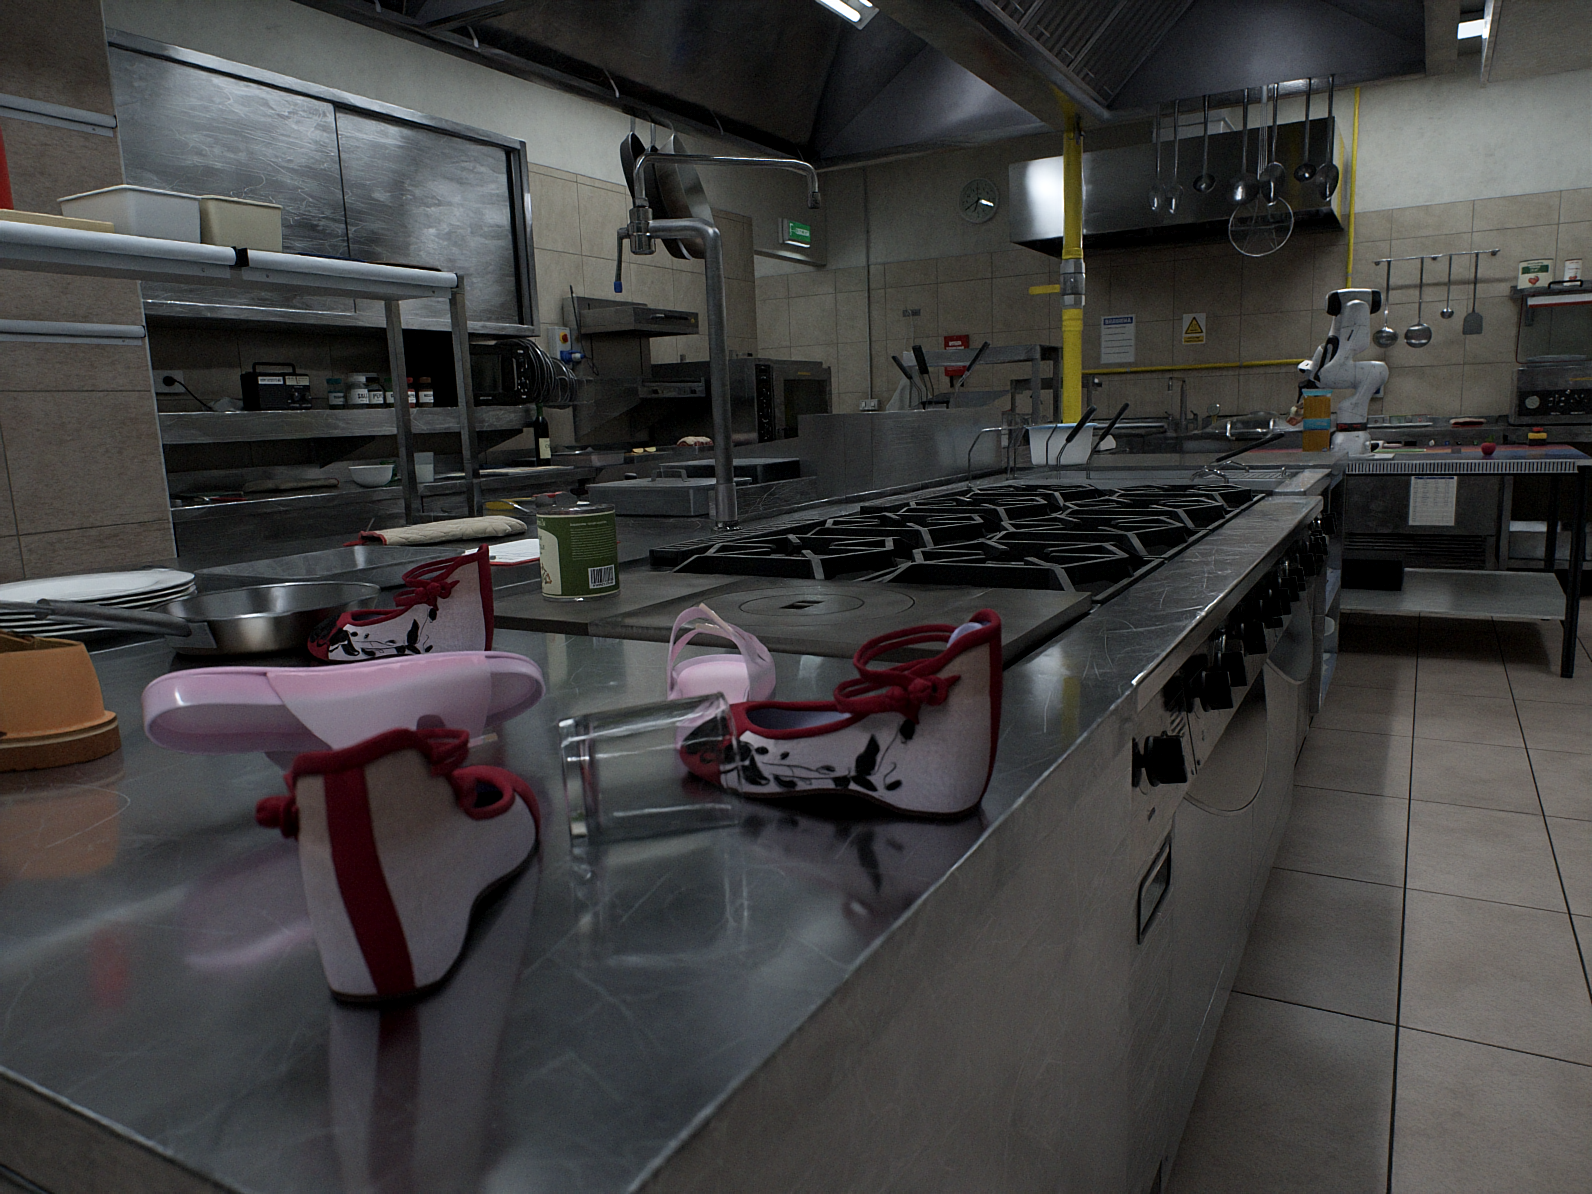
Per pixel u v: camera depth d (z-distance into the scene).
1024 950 0.704
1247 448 3.281
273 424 3.929
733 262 7.156
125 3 3.808
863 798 0.684
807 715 0.750
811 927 0.516
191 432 3.670
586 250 5.918
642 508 2.472
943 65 4.358
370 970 0.452
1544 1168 1.592
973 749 0.635
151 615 1.110
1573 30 4.068
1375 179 6.470
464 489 4.332
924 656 1.068
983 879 0.617
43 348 2.906
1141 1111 1.258
